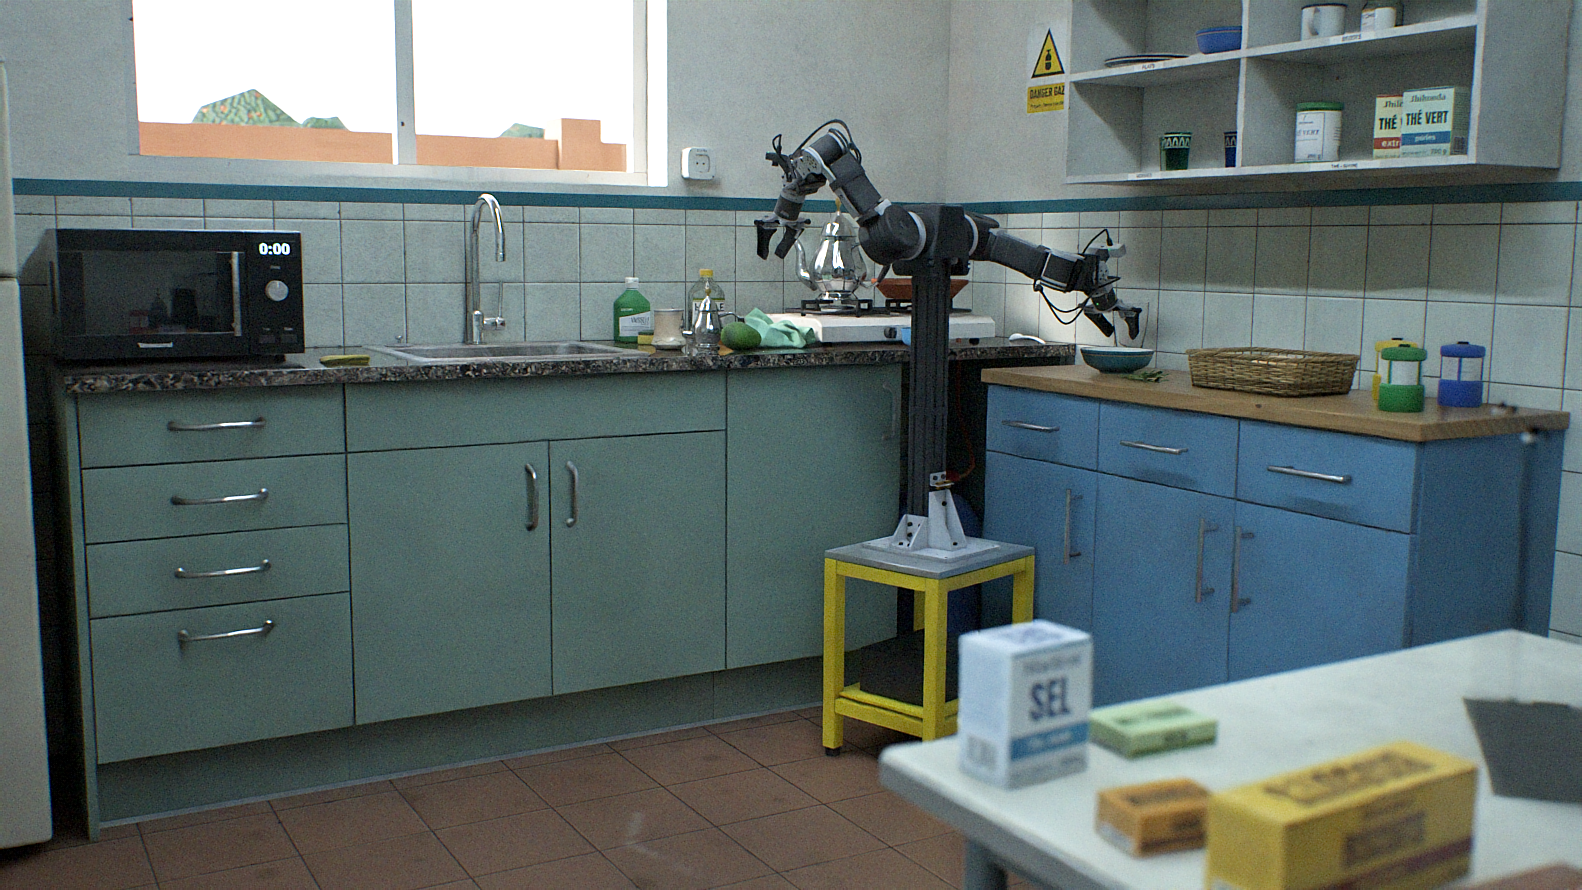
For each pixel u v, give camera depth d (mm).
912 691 3248
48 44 3140
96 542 2782
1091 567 3252
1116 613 3191
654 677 3407
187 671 2891
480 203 3489
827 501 3585
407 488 3065
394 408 3032
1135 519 3122
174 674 2880
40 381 3203
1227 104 3361
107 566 2796
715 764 3295
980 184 4190
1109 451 3180
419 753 3215
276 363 3021
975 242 3288
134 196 3252
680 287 3937
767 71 3996
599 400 3256
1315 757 1168
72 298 2881
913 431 3305
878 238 3096
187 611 2878
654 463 3341
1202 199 3453
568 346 3658
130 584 2820
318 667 3018
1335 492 2667
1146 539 3097
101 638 2806
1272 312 3291
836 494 3595
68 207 3190
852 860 2786
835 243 3784
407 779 3186
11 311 2603
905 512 3940
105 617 2813
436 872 2717
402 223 3550
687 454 3380
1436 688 1355
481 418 3126
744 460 3456
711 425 3402
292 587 2972
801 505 3549
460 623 3158
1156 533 3070
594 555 3294
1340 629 2675
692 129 3906
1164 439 3034
